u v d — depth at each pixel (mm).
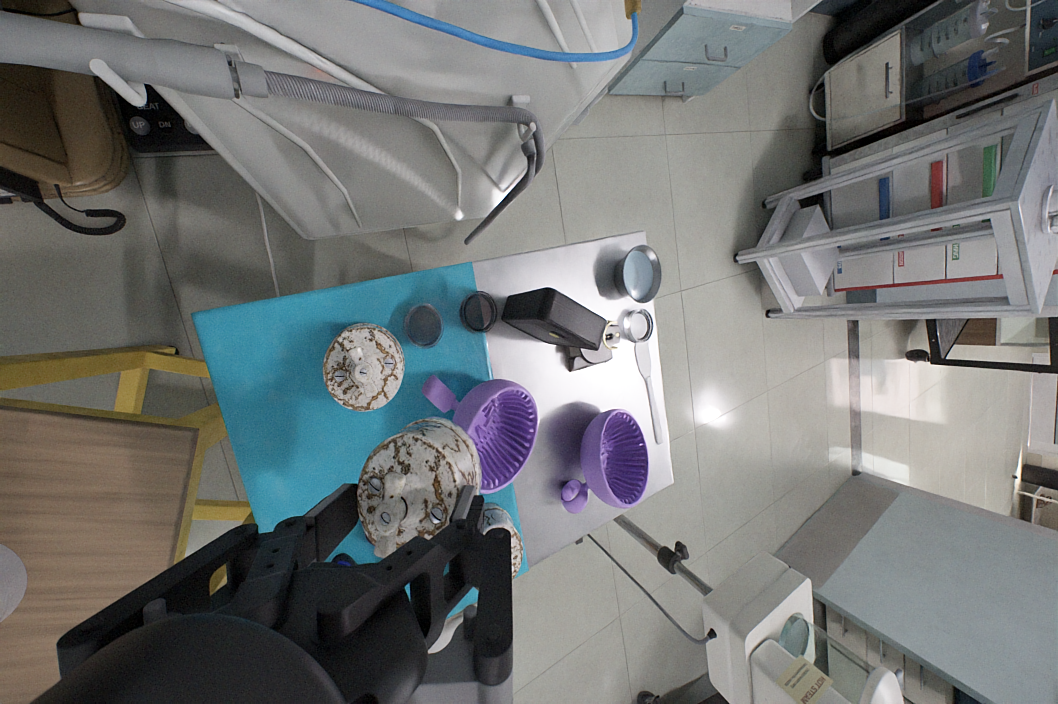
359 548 334
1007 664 1314
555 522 428
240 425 287
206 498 906
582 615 1455
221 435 491
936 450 2938
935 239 1395
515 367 391
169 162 834
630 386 464
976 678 1307
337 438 320
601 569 1482
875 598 1648
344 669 90
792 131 1835
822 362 2106
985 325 2601
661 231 1499
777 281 1643
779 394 1940
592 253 425
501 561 130
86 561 381
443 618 135
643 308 464
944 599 1557
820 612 2292
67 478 371
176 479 408
